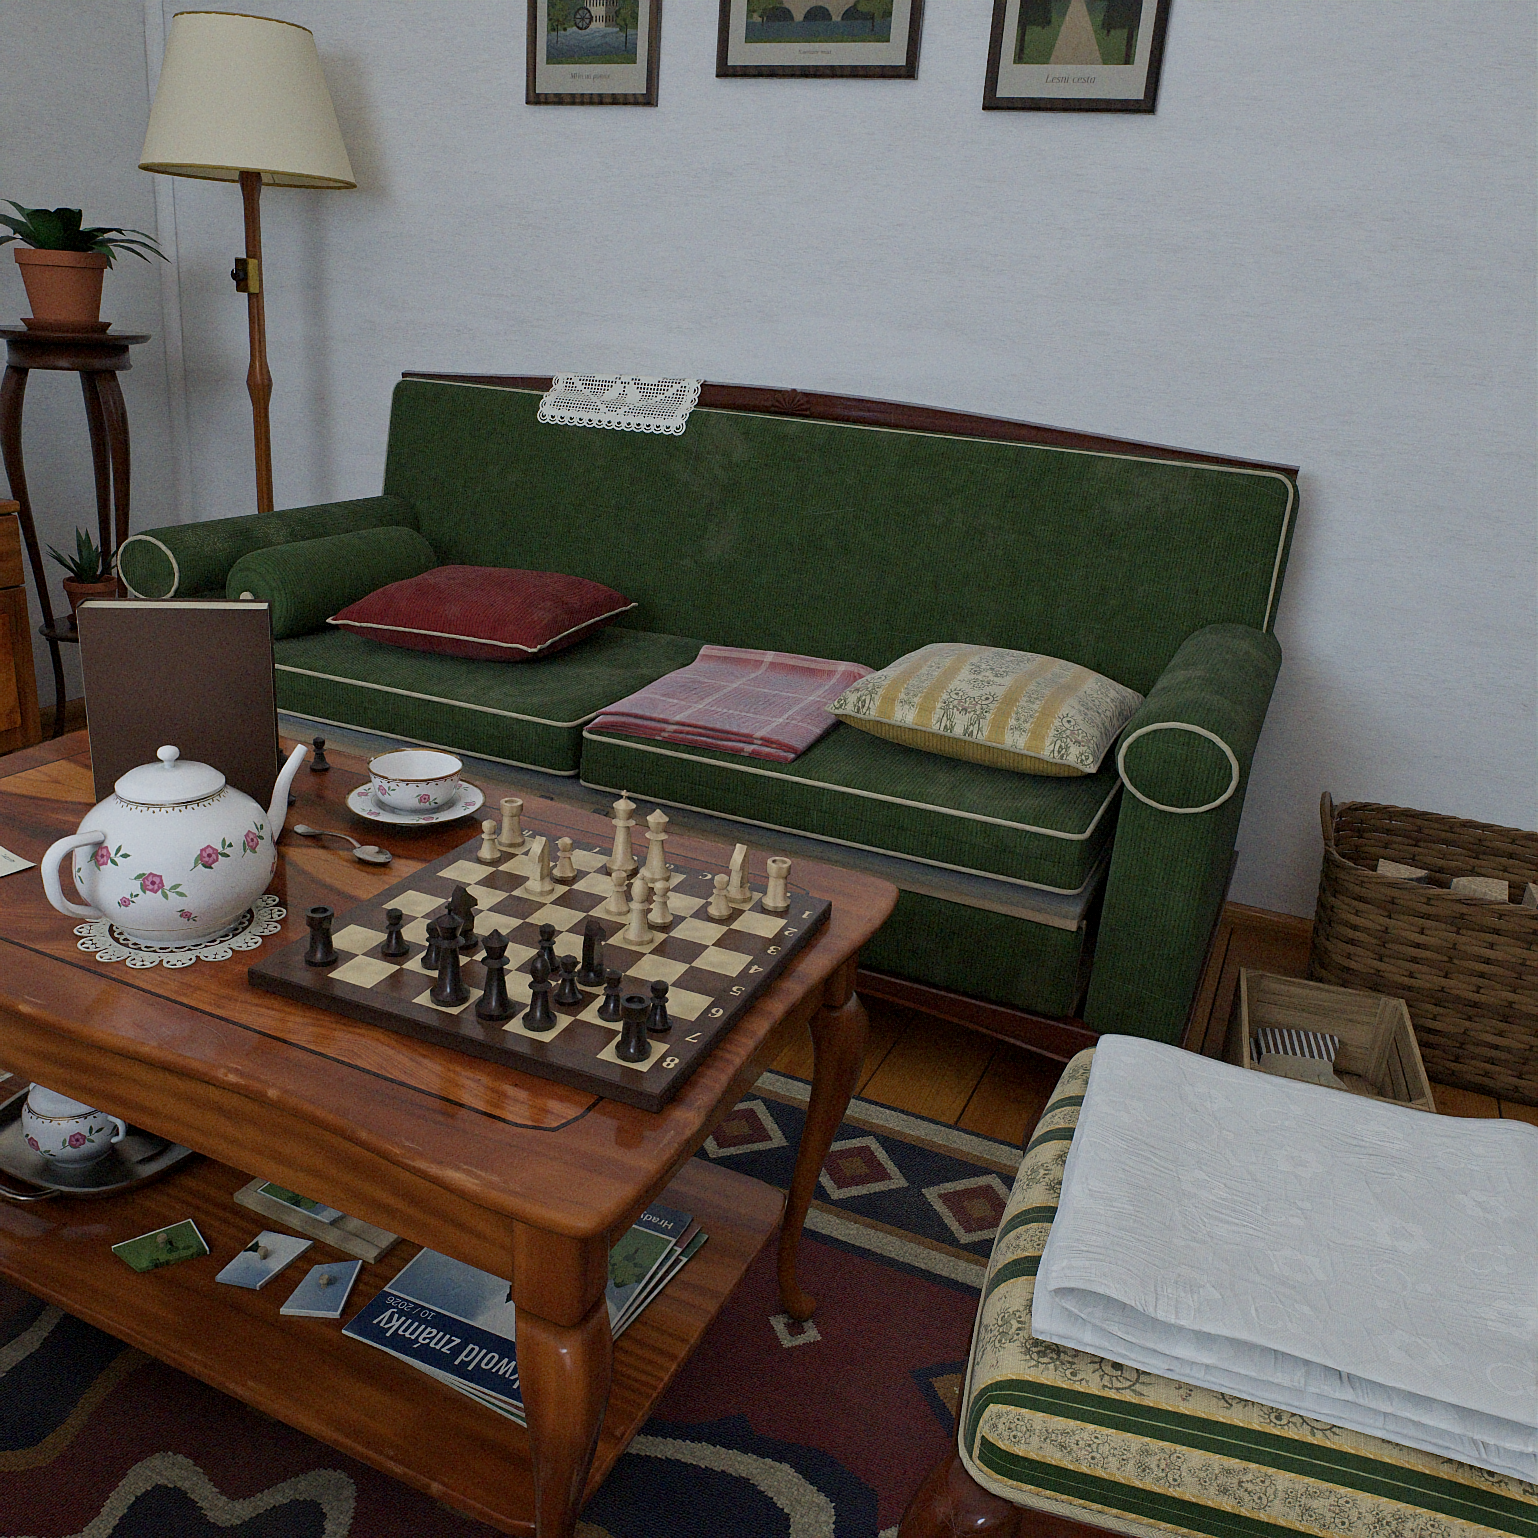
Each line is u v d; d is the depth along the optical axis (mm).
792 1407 1320
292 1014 984
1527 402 2089
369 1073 918
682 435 2523
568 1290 845
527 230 2741
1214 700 1692
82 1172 1323
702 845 1351
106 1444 1214
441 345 2904
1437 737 2284
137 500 3217
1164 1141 962
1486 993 1940
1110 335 2326
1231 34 2118
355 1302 1188
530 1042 943
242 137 2485
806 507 2427
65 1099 1302
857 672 2205
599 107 2600
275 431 3166
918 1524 794
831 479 2407
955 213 2376
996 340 2409
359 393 3032
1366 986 2019
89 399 2809
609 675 2229
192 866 1022
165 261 3143
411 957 1049
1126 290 2294
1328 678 2332
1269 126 2133
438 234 2831
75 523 3070
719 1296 1231
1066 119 2256
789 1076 1896
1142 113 2195
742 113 2485
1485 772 2268
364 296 2953
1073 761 1774
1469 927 1917
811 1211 1613
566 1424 856
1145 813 1660
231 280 3097
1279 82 2109
